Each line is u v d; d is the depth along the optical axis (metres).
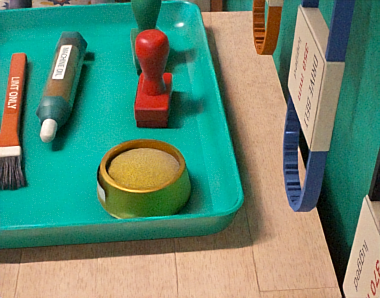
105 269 0.390
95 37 0.577
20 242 0.390
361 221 0.222
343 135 0.447
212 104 0.483
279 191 0.438
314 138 0.286
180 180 0.410
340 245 0.464
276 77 0.538
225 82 0.533
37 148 0.466
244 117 0.498
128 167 0.421
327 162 0.491
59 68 0.503
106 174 0.411
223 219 0.392
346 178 0.443
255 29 0.420
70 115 0.494
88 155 0.460
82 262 0.394
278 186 0.442
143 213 0.406
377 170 0.210
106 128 0.482
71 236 0.390
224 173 0.434
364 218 0.219
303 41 0.297
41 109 0.472
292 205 0.324
